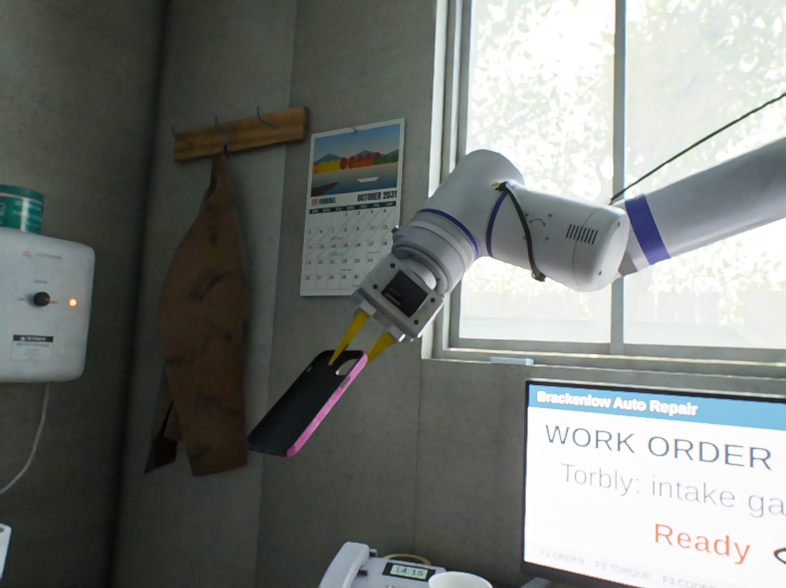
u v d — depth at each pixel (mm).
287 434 574
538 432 906
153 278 1735
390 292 644
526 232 645
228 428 1412
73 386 1579
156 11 1825
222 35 1709
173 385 1394
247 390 1496
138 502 1652
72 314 1332
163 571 1571
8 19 1437
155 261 1740
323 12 1519
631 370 1094
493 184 698
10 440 1435
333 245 1401
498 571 1120
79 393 1593
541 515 889
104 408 1659
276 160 1541
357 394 1328
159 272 1725
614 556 832
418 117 1334
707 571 773
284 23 1586
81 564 1596
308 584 1334
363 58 1435
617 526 834
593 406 870
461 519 1170
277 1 1610
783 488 743
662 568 800
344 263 1378
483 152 741
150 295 1733
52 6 1534
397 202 1325
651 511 815
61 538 1547
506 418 1148
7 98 1434
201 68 1739
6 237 1210
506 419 1148
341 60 1469
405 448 1251
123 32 1721
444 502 1192
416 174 1319
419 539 1210
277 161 1539
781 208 659
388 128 1364
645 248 725
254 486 1447
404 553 1223
